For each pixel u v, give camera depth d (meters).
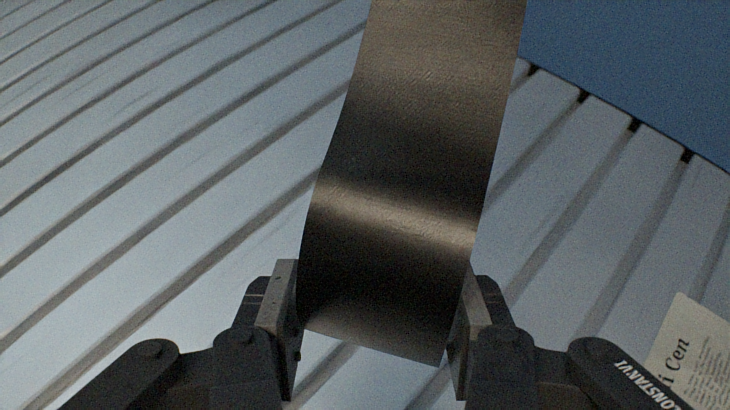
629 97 0.369
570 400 0.103
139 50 0.415
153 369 0.100
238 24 0.438
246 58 0.407
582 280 0.287
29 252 0.297
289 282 0.136
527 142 0.354
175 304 0.272
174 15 0.449
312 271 0.128
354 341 0.142
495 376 0.099
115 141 0.348
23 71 0.402
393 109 0.130
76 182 0.324
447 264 0.120
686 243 0.304
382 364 0.255
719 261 0.296
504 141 0.354
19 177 0.326
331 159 0.128
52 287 0.275
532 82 0.396
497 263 0.293
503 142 0.354
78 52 0.416
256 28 0.434
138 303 0.272
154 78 0.391
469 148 0.125
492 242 0.302
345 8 0.456
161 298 0.281
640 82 0.356
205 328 0.264
